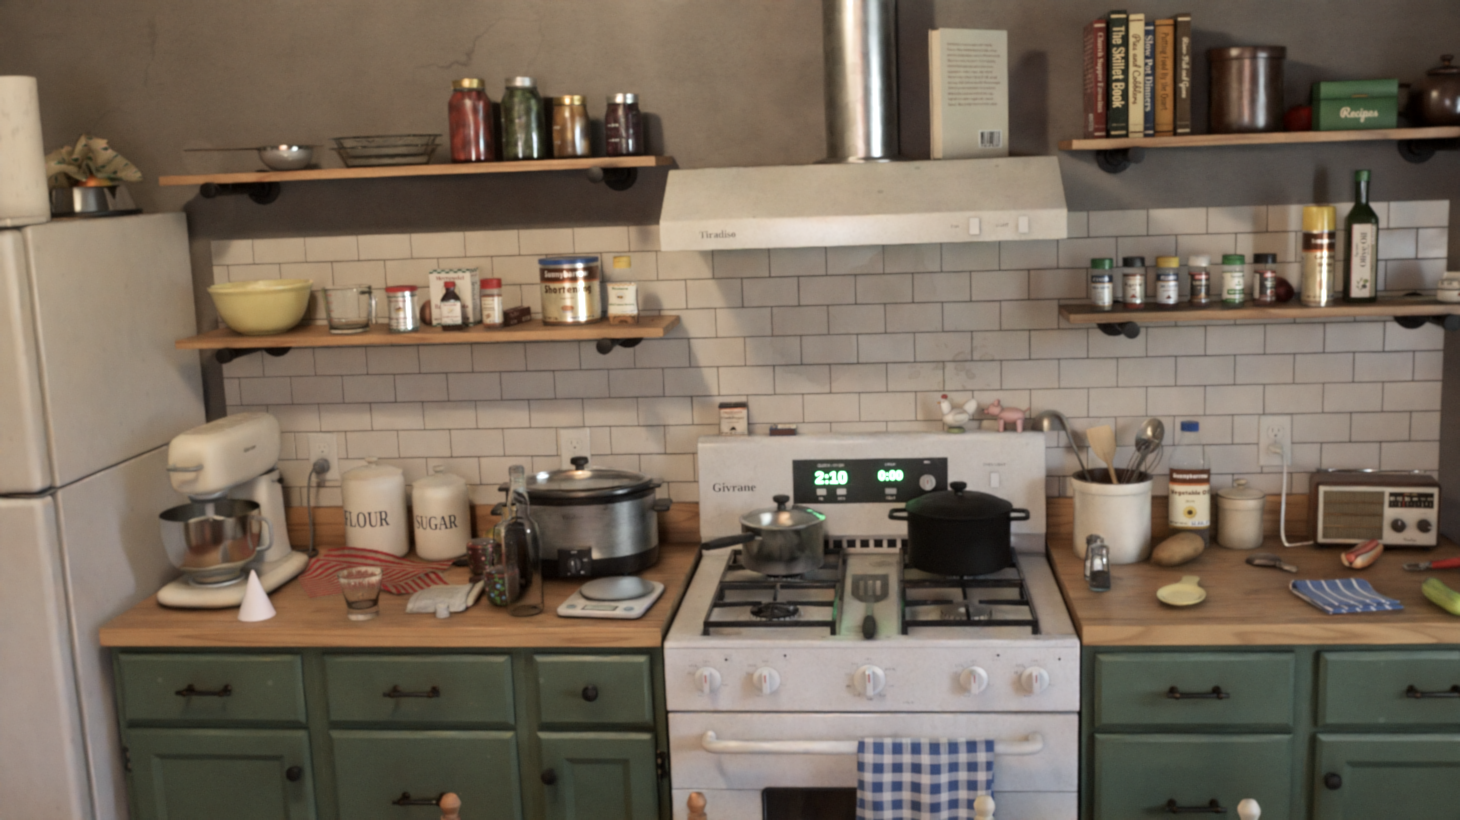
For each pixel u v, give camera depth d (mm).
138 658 2833
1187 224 3091
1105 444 3120
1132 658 2624
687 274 3222
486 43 3185
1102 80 2888
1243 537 3049
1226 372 3134
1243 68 2841
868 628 2667
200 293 3350
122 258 2996
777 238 2736
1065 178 3104
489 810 2806
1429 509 2964
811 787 2706
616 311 3050
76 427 2813
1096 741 2661
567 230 3234
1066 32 3054
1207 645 2624
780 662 2678
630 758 2757
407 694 2747
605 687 2738
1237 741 2628
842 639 2663
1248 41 3018
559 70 3178
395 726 2819
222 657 2815
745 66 3135
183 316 3254
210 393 3389
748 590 3029
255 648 2823
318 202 3285
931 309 3178
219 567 2918
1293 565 2926
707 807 2737
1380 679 2581
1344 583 2741
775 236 2736
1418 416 3107
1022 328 3164
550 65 3179
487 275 3270
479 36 3184
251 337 3113
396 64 3214
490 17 3175
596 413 3296
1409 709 2585
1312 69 3014
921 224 2704
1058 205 2681
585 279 3092
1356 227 2929
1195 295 2963
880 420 3231
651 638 2702
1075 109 3078
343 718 2806
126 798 2964
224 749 2844
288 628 2776
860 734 2681
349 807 2836
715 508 3226
